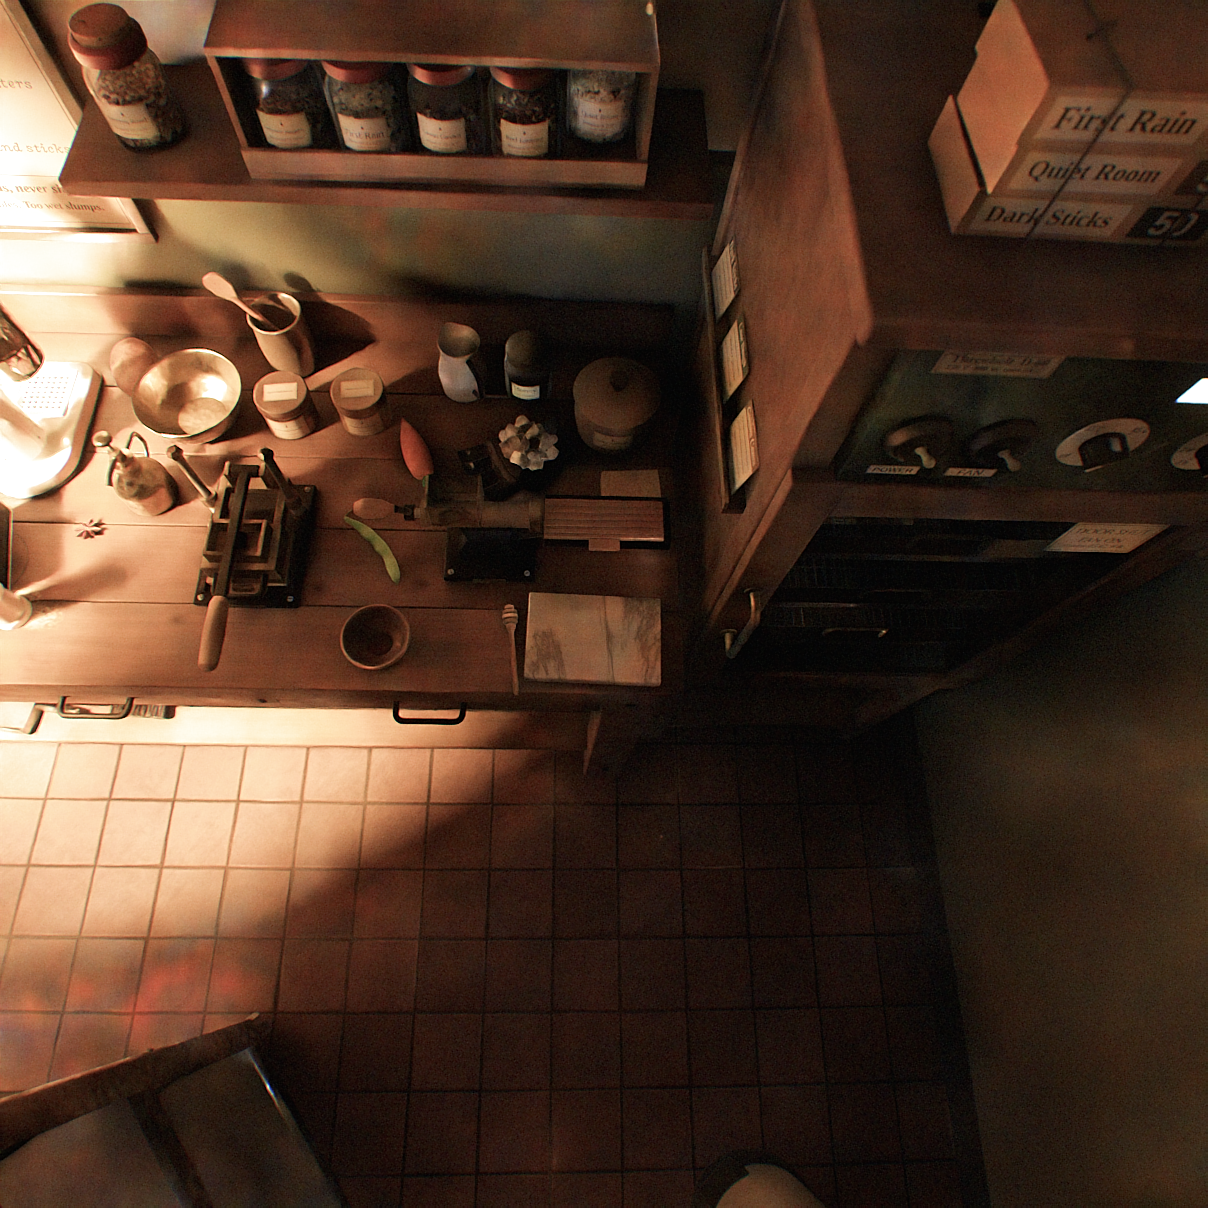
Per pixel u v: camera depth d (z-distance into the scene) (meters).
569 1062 1.707
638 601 1.175
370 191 0.863
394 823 1.884
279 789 1.898
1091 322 0.567
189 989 1.716
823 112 0.659
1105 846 1.249
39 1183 1.032
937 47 0.687
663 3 0.876
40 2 0.865
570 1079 1.694
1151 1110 1.132
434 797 1.916
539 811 1.917
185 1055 1.252
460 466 1.271
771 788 1.973
